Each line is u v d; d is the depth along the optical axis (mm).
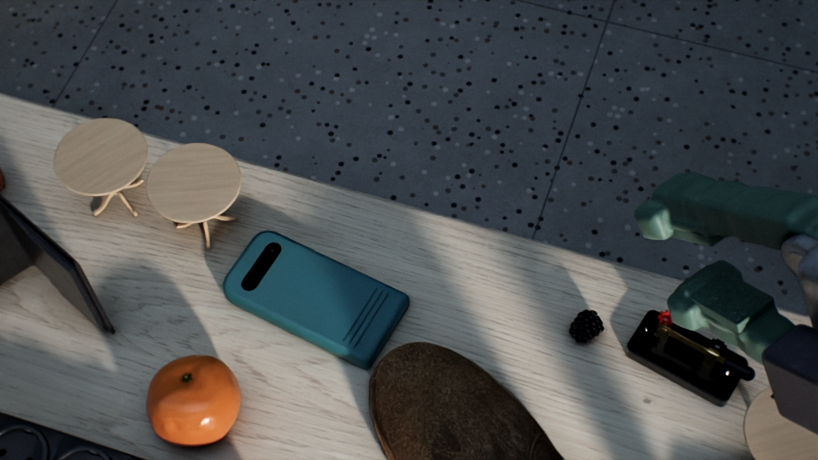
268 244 1004
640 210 533
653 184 2168
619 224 2129
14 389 964
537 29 2348
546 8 2373
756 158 2191
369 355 953
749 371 919
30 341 984
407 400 901
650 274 1003
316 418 946
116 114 2270
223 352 976
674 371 946
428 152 2212
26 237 933
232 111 2267
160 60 2331
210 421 903
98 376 968
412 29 2355
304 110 2265
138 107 2277
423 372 913
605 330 978
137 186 1056
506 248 1017
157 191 977
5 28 2378
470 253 1016
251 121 2255
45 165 1069
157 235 1031
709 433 933
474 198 2162
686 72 2289
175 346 979
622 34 2337
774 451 858
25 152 1076
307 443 936
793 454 857
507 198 2160
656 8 2367
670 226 528
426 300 995
